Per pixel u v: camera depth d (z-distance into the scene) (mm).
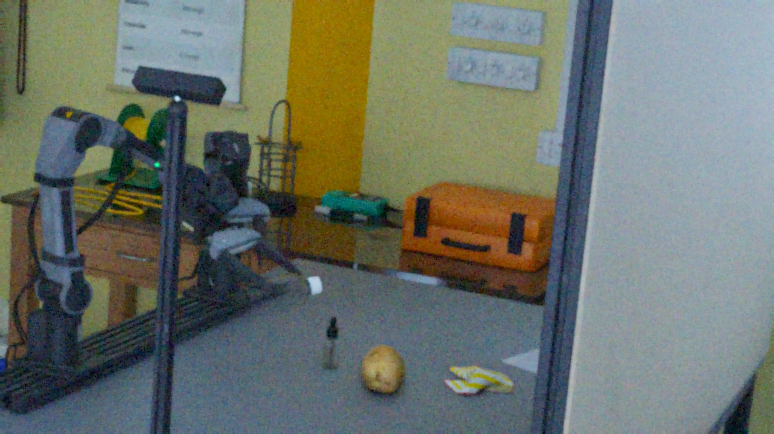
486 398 2774
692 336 2418
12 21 4746
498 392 2809
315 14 4348
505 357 3019
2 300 4702
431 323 3202
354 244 3941
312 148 4425
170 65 4536
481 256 3852
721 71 2284
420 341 3074
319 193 4441
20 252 4170
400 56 4274
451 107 4242
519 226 3791
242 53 4461
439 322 3214
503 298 3633
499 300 3418
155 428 2081
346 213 4217
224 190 2849
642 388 2143
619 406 2030
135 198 4241
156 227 3967
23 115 4790
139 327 2909
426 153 4294
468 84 4212
